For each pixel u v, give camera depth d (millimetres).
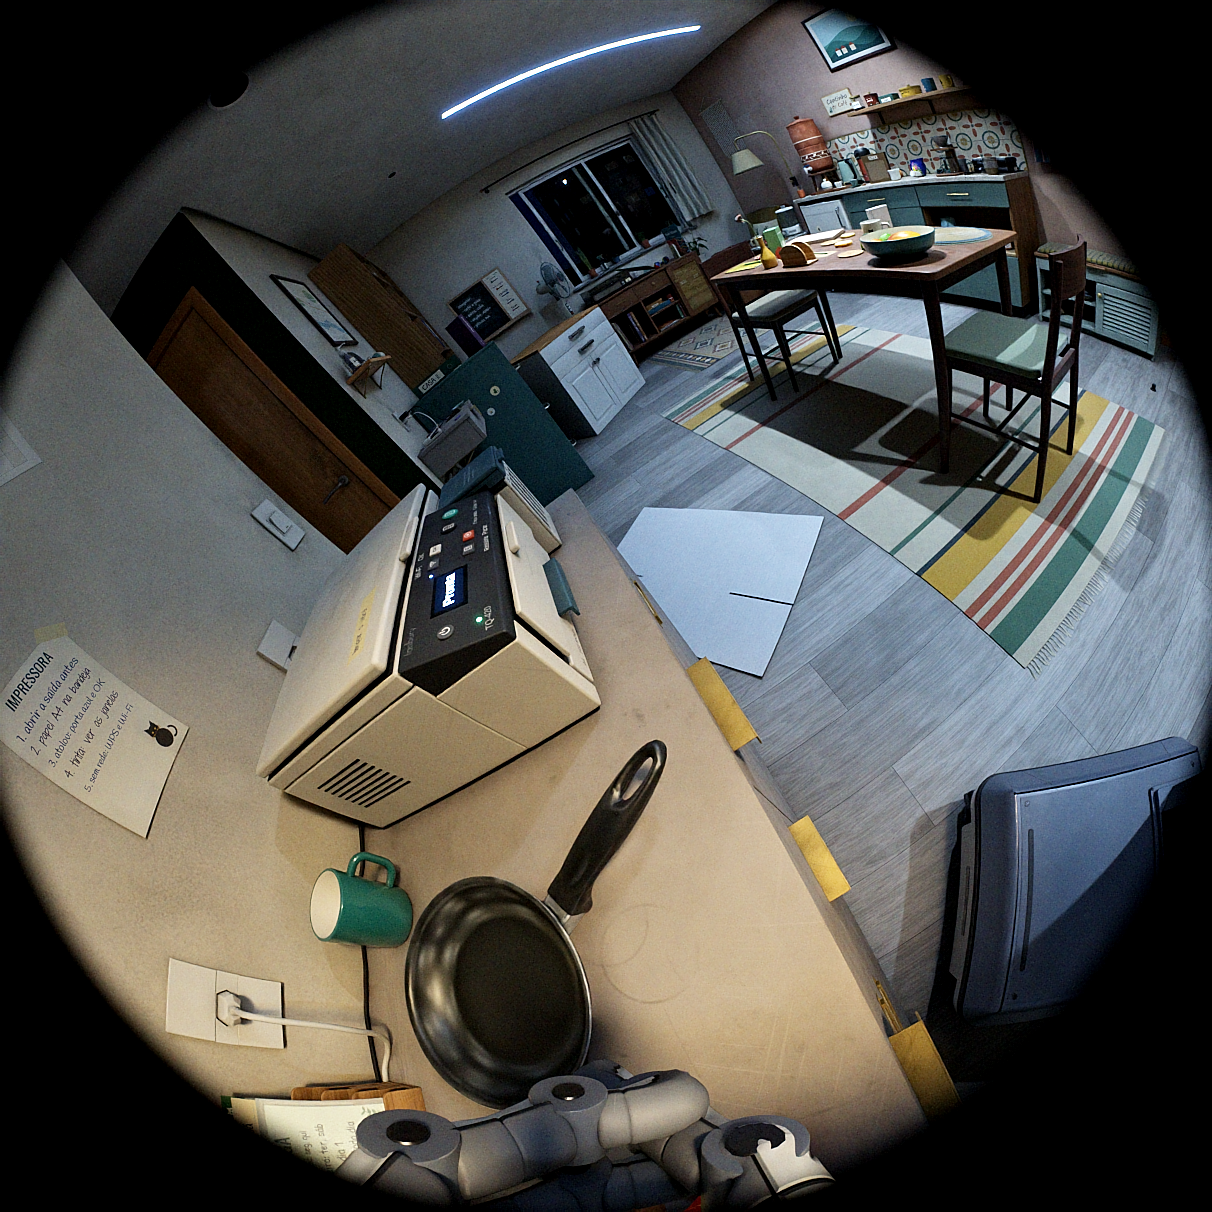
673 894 228
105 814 153
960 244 575
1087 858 222
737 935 188
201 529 443
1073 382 557
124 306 609
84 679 191
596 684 389
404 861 370
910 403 1315
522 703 327
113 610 255
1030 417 887
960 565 871
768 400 1912
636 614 417
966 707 685
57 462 197
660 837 261
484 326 3124
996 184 617
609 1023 179
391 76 600
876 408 1421
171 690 298
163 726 266
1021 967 200
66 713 156
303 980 224
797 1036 123
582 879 228
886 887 576
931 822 600
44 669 145
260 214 929
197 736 304
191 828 236
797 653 1062
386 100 743
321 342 1275
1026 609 677
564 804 322
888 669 872
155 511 362
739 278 1281
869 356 1663
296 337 1074
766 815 231
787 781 867
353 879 294
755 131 1655
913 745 727
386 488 1547
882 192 1267
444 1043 186
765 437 1732
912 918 497
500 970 236
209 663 369
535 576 402
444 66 690
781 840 219
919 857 571
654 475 2055
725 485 1689
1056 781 336
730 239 3035
